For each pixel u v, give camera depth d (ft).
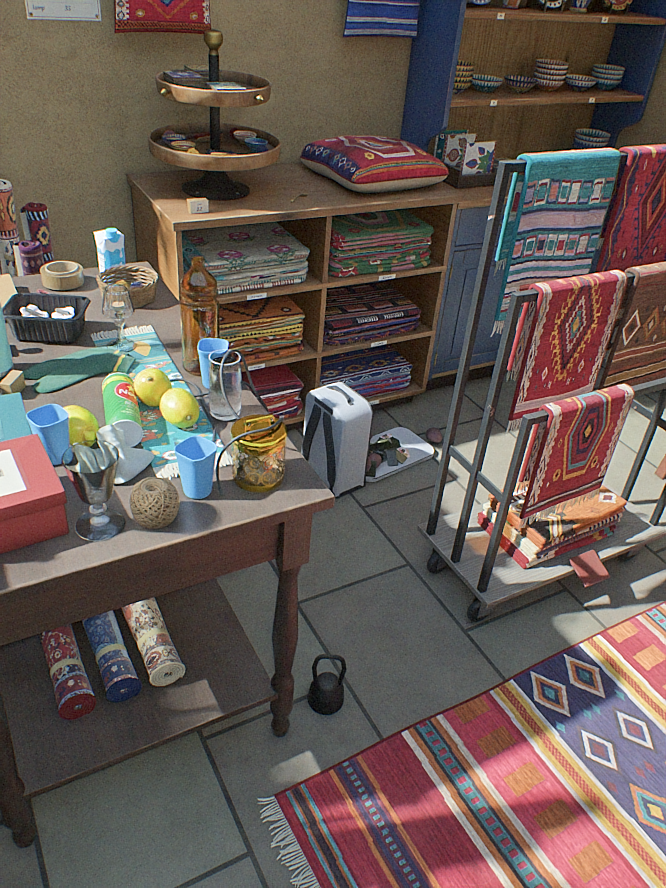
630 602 7.565
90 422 4.600
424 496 8.693
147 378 4.881
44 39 7.148
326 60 8.592
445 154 9.352
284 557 4.741
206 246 7.991
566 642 7.066
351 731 6.108
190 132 8.154
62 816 5.359
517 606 7.393
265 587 7.325
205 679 5.672
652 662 6.933
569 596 7.564
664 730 6.341
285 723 5.928
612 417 6.236
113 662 5.455
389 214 9.044
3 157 7.530
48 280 6.418
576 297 5.830
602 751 6.128
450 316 9.852
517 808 5.669
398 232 8.570
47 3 7.000
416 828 5.481
